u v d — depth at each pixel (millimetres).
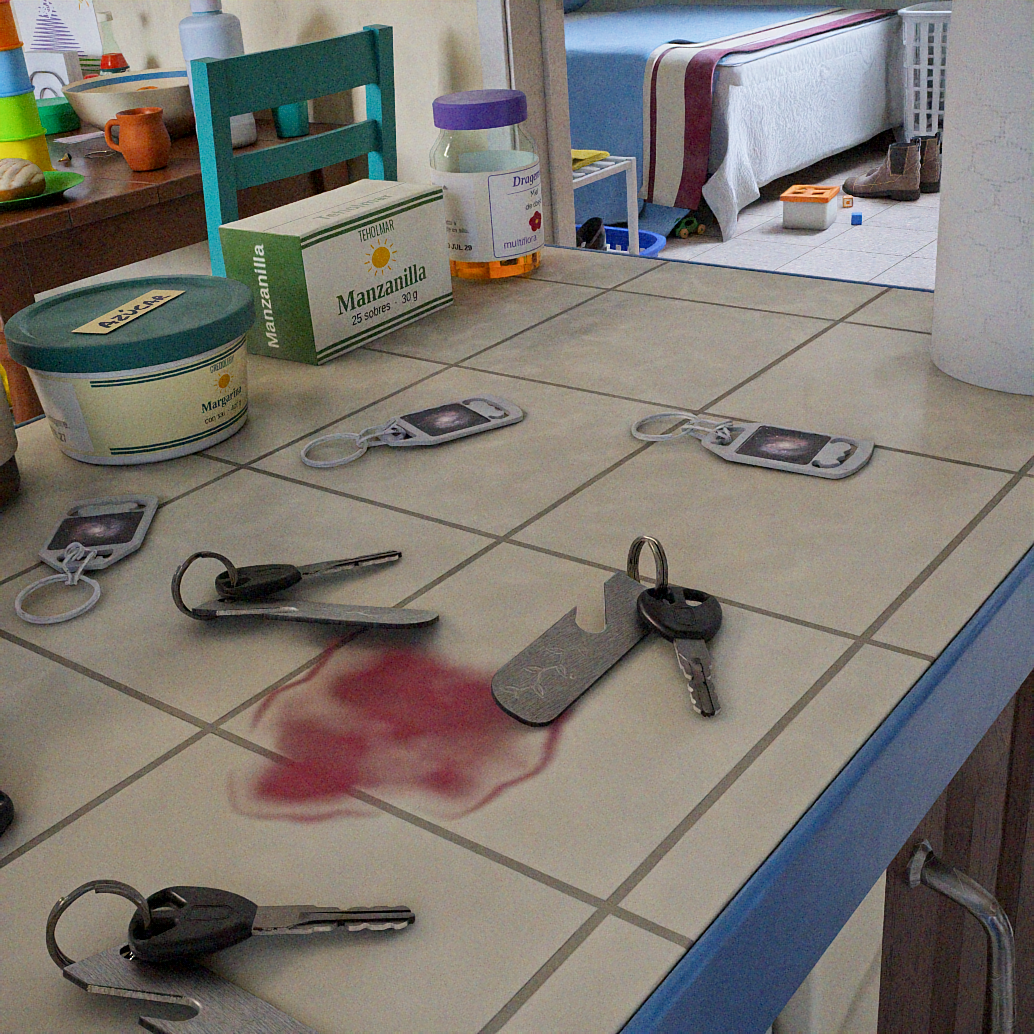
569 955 327
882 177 4759
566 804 379
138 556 541
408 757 405
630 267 867
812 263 4120
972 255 619
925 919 592
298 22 2485
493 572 507
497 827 372
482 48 2243
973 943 676
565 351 728
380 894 351
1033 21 560
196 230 2266
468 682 439
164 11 2691
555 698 421
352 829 376
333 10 2423
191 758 413
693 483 565
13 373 2053
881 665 431
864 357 686
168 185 2132
